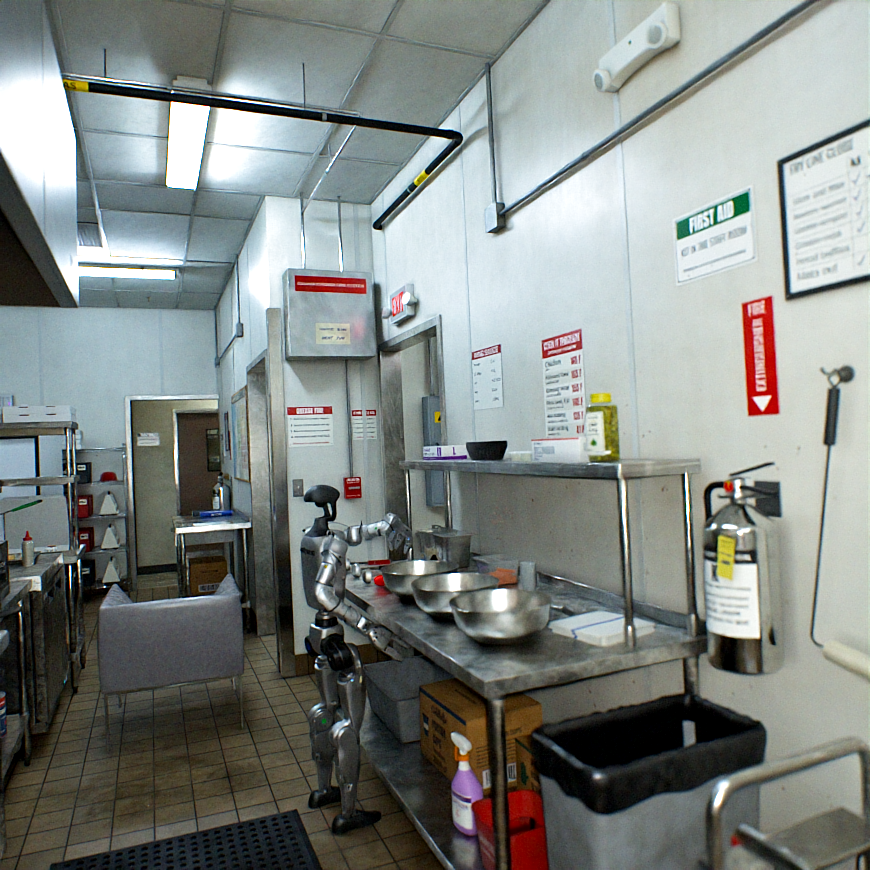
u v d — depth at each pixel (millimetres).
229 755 3333
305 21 2688
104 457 7553
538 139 2743
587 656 1809
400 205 4243
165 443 8822
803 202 1636
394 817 2708
